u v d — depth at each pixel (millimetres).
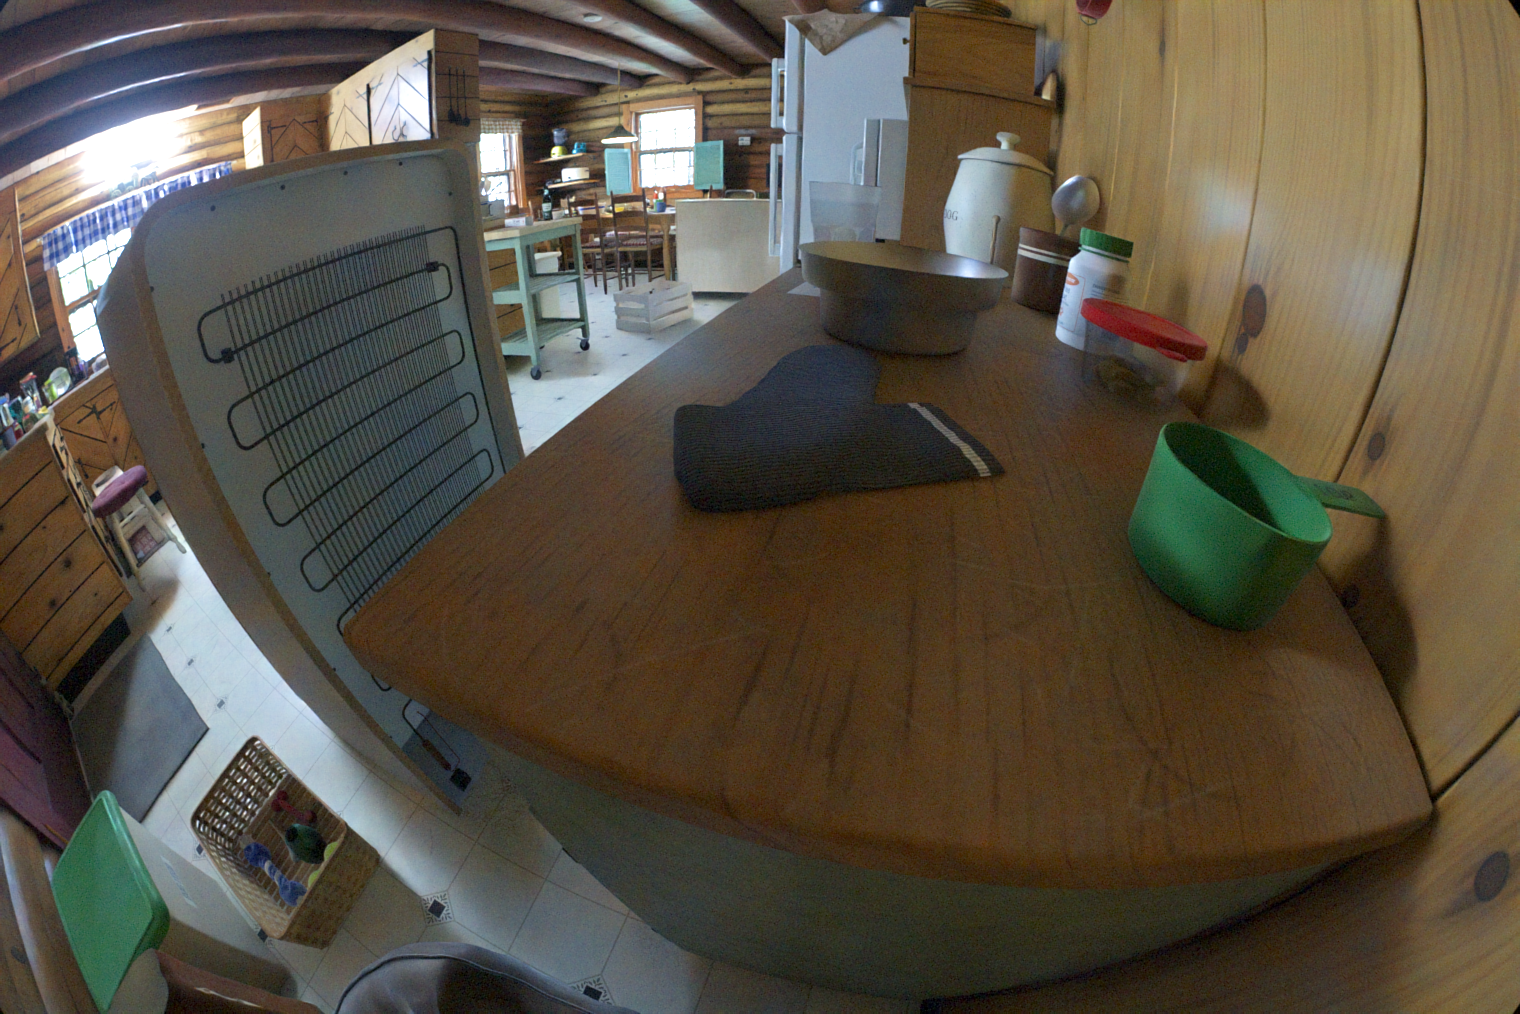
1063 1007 253
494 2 1759
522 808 836
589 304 4144
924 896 149
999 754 113
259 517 433
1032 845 92
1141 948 180
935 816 101
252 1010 220
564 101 4655
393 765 722
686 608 156
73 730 505
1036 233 506
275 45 1023
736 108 4362
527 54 2758
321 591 526
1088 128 566
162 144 1053
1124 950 184
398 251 544
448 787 827
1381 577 124
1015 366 359
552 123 4836
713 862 179
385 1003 367
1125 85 406
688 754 116
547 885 715
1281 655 125
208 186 234
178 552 1331
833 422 239
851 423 239
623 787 115
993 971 256
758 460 210
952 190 659
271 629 522
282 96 1800
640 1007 550
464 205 630
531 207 4743
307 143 2049
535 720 120
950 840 96
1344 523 159
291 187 358
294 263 405
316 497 507
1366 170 98
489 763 908
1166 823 88
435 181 576
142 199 1110
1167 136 337
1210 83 231
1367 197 105
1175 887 113
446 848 736
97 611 770
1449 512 79
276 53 1073
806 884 167
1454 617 69
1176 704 118
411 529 686
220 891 452
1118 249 356
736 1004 566
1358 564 144
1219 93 223
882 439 232
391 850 702
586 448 238
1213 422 314
